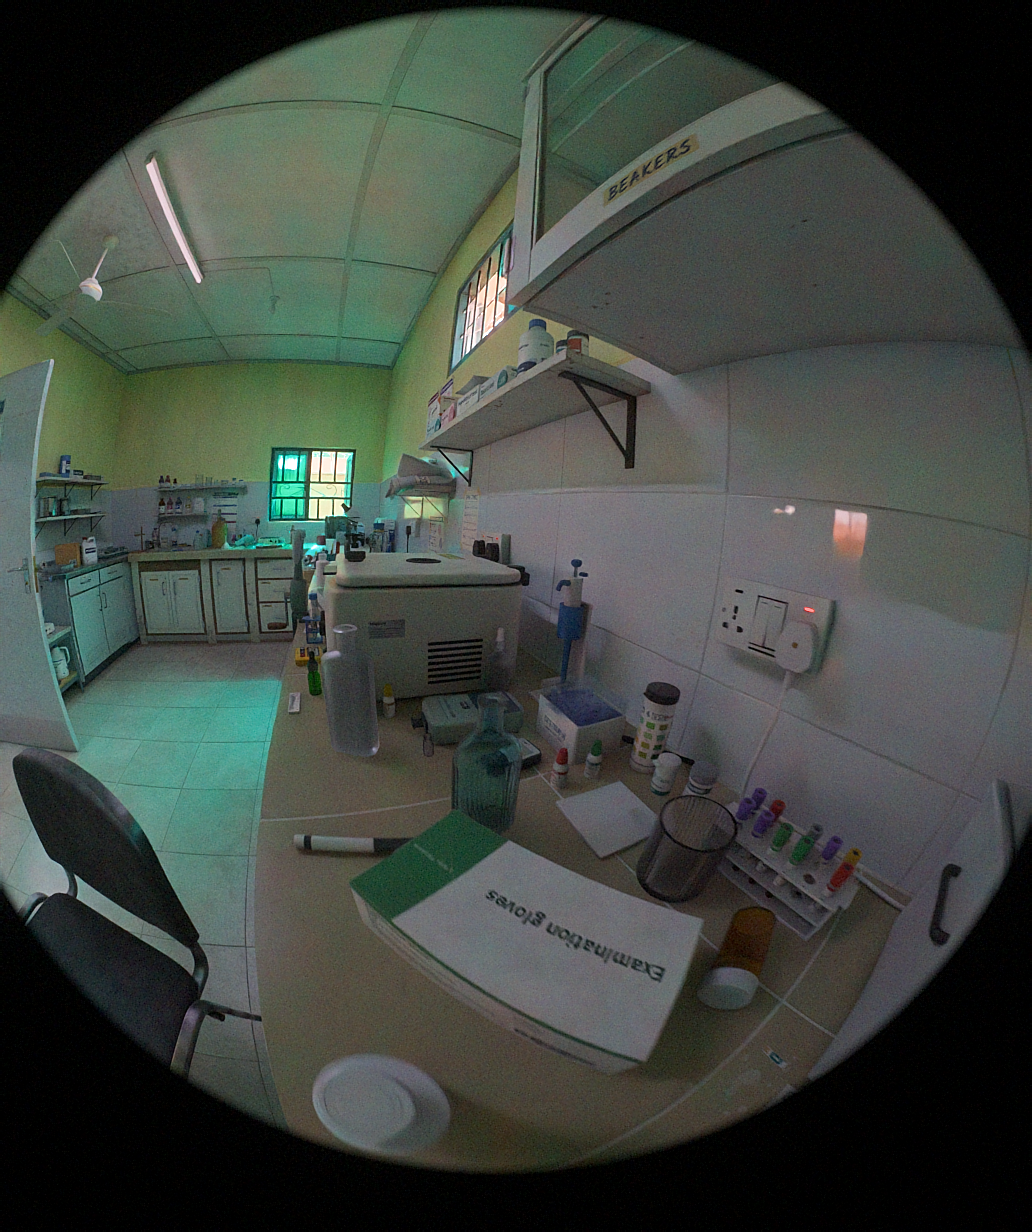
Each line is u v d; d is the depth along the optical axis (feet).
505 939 0.548
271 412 9.844
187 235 2.633
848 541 0.896
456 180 3.128
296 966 0.486
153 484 8.362
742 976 0.383
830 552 0.967
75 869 0.682
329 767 1.354
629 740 1.706
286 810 1.051
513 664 2.322
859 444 0.799
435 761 1.513
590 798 1.293
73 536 5.554
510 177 2.972
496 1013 0.418
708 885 0.813
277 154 1.802
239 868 2.730
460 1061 0.319
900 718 0.670
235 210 2.637
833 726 0.919
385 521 8.733
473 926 0.578
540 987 0.426
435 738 1.617
